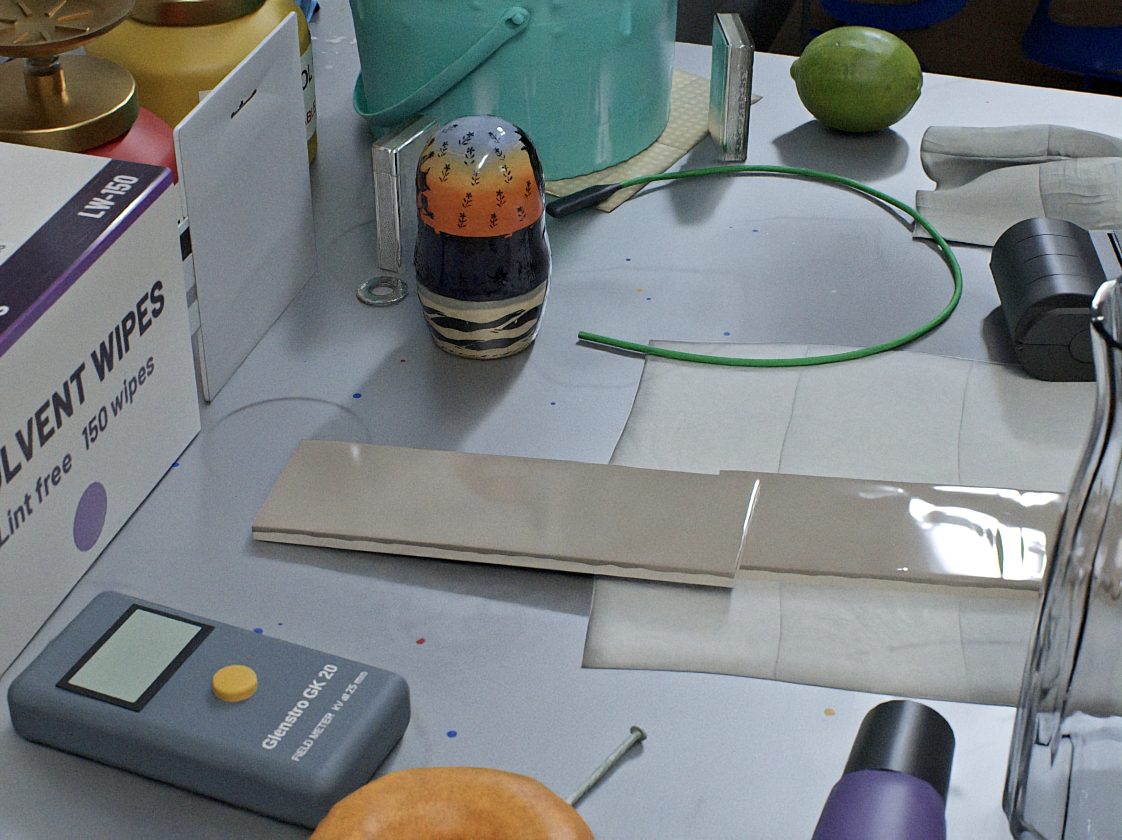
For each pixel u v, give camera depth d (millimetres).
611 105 1171
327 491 944
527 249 1015
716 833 788
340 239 1139
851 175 1190
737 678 856
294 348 1054
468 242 1003
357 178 1193
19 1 1038
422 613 890
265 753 786
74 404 876
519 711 842
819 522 923
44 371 851
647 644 873
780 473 953
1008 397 1013
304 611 892
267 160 1034
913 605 891
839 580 899
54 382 859
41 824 795
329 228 1149
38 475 859
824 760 818
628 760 819
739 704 844
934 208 1143
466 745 827
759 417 1001
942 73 2899
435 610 892
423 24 1136
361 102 1243
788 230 1142
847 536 915
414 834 747
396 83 1175
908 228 1142
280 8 1166
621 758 820
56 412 864
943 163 1154
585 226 1147
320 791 776
